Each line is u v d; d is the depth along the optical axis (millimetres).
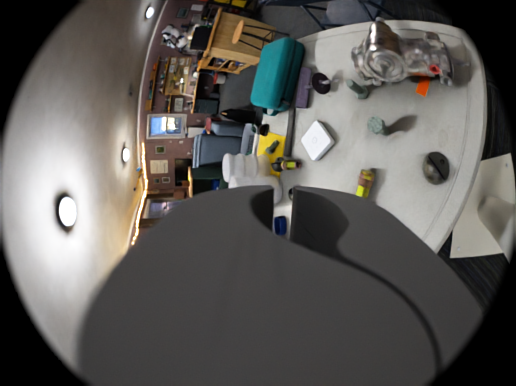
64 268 599
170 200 4750
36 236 321
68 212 802
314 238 65
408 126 155
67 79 476
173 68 3361
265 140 529
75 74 567
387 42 89
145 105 3408
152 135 4175
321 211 59
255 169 609
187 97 4043
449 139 97
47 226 495
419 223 150
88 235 1245
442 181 111
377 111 198
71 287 597
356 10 282
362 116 227
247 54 1601
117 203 2469
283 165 410
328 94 285
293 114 396
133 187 3705
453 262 318
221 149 1965
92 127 1320
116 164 2435
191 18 2607
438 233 119
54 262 477
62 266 578
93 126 1342
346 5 303
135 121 3445
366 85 203
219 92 4162
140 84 3107
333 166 301
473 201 251
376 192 220
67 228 817
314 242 65
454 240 338
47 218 511
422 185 147
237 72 2665
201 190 2059
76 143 997
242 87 2597
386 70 115
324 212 56
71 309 439
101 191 1780
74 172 1018
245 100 2491
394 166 188
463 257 265
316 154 321
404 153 170
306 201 70
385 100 180
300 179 394
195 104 3787
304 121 363
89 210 1363
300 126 377
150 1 1114
